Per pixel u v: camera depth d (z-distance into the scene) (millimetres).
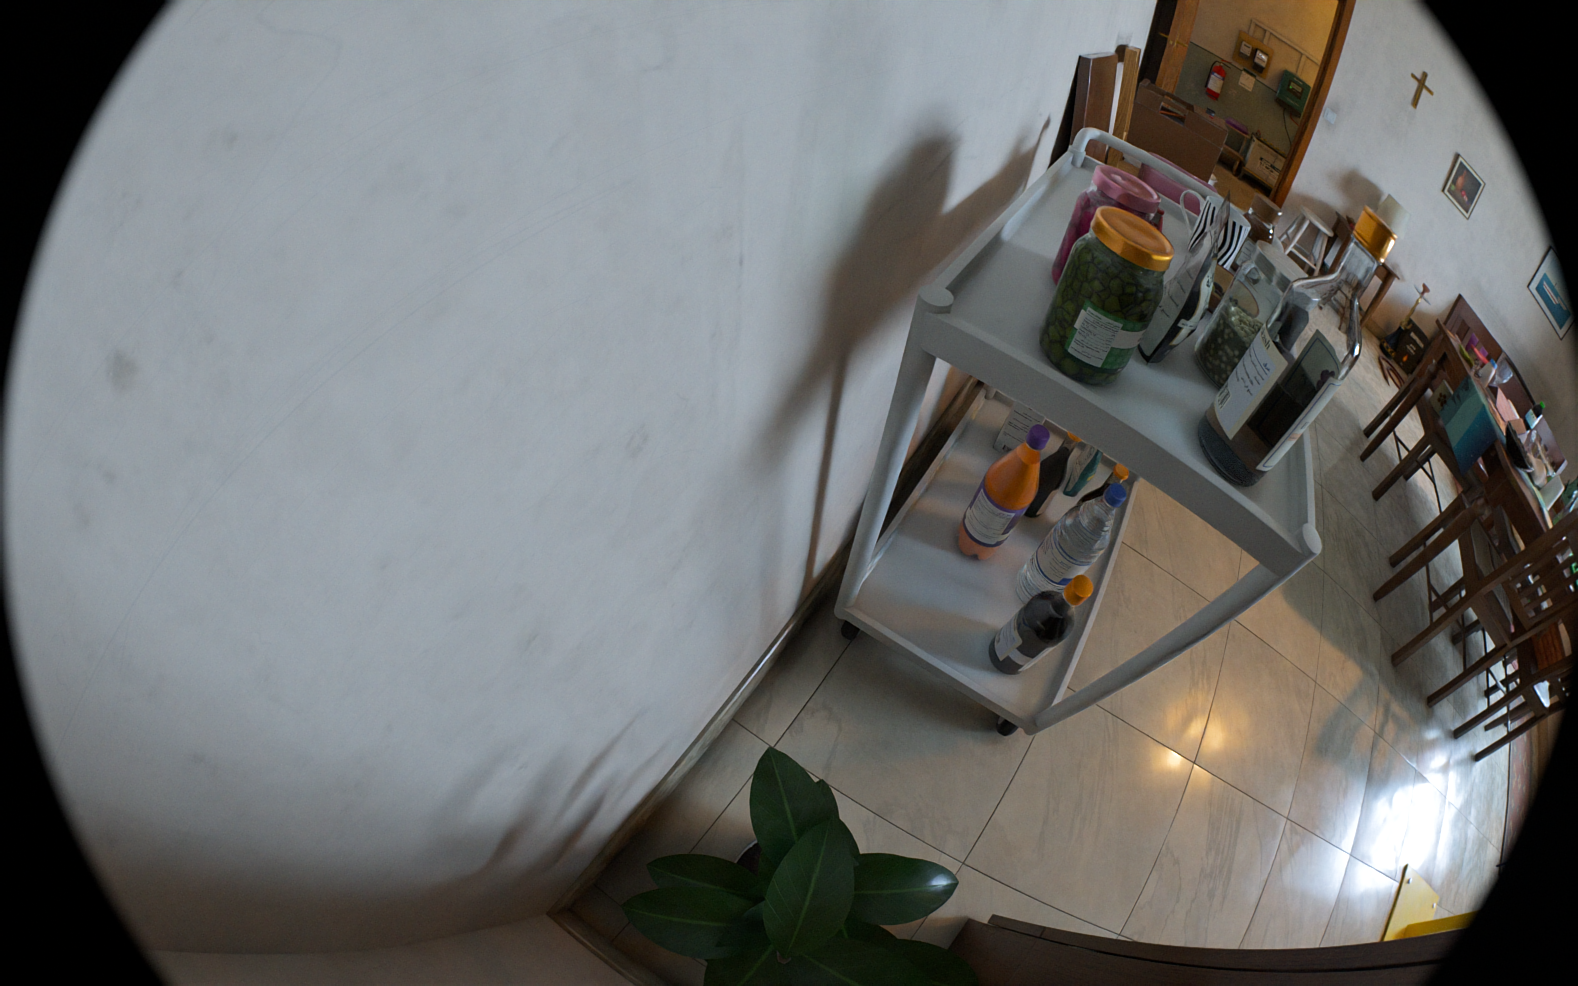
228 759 121
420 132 113
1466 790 595
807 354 450
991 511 872
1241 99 3015
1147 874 761
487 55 113
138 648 76
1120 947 359
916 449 1176
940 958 379
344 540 163
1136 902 730
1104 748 919
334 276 116
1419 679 910
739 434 422
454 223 145
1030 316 475
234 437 104
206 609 107
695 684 675
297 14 51
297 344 114
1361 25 867
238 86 50
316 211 98
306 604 154
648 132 191
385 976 231
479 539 236
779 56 219
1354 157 1591
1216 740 908
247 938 119
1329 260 2224
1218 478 357
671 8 154
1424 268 1571
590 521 312
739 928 351
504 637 287
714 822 841
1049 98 673
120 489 64
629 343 262
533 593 295
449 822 310
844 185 347
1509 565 480
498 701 309
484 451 214
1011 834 834
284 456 126
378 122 99
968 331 420
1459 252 1225
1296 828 750
